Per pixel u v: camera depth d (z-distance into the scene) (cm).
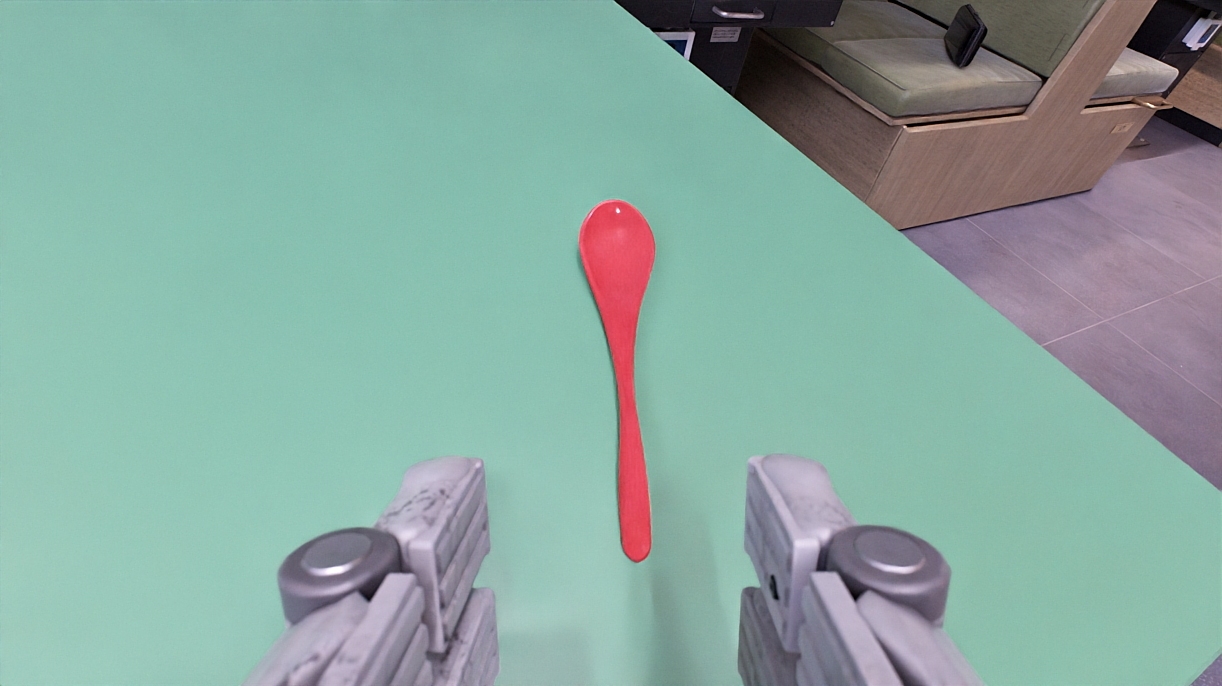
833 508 9.2
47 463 18.2
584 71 45.0
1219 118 275.3
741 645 11.7
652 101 43.3
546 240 29.9
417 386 22.4
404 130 34.9
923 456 24.2
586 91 42.7
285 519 18.2
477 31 46.9
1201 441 135.1
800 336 28.1
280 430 20.2
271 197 28.7
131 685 14.8
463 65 42.3
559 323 26.0
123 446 18.9
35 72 32.7
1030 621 20.0
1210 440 135.9
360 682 6.3
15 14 36.7
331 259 26.4
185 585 16.5
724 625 18.2
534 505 19.9
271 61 38.0
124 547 16.9
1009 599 20.4
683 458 22.2
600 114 40.5
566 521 19.7
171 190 27.8
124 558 16.7
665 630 17.8
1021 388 28.1
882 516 21.9
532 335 25.2
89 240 24.8
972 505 22.9
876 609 7.0
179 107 32.7
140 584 16.3
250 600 16.5
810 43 160.1
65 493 17.7
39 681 14.5
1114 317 164.7
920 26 176.3
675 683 16.8
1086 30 151.3
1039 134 174.0
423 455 20.5
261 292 24.4
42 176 27.0
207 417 20.1
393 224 28.8
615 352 24.4
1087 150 195.6
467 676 10.0
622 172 35.7
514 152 35.2
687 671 17.1
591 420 22.7
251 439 19.8
